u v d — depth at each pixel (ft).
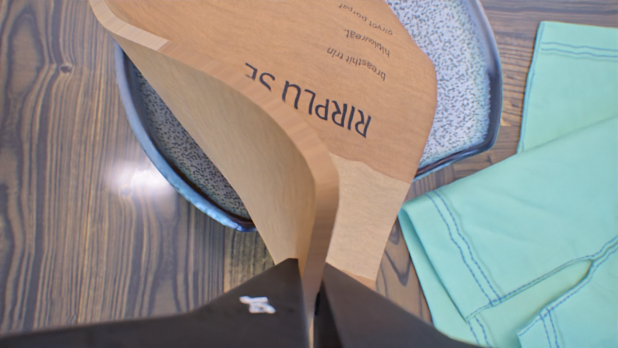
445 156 0.641
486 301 0.735
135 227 0.688
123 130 0.723
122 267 0.670
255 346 0.172
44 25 0.745
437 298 0.738
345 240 0.619
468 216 0.751
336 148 0.596
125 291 0.662
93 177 0.696
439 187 0.799
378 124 0.599
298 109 0.576
